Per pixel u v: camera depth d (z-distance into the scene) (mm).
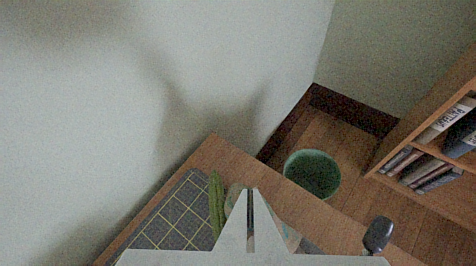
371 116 1314
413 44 935
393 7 885
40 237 376
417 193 1123
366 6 938
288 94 1125
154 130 472
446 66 921
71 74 293
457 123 875
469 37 814
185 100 506
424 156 1024
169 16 367
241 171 554
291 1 676
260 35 629
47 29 251
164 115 474
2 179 288
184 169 571
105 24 296
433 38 880
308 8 803
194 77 492
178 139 558
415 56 963
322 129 1458
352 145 1381
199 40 449
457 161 845
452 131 875
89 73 310
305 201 503
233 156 577
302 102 1384
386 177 1179
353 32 1047
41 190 337
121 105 377
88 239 472
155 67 395
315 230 471
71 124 325
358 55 1113
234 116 750
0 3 214
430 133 836
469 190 1110
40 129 295
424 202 1117
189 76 477
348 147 1377
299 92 1280
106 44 309
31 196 329
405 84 1075
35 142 298
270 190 523
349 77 1236
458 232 1098
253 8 541
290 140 1439
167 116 483
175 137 544
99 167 403
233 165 564
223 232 150
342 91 1335
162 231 496
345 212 1190
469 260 1037
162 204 527
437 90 871
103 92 340
